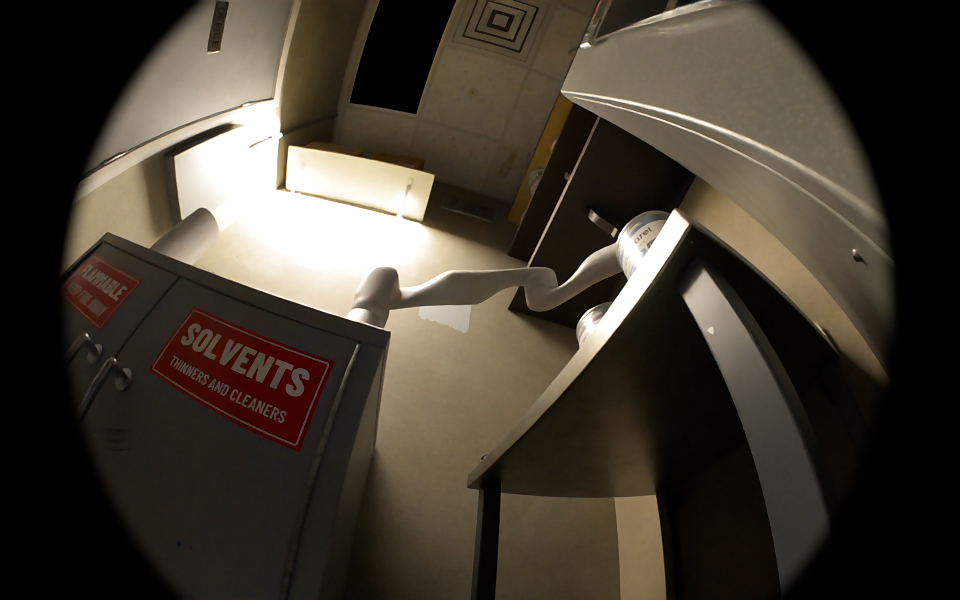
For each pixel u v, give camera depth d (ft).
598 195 3.359
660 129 0.820
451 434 2.920
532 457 1.475
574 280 2.479
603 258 2.324
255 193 4.422
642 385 1.048
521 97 5.936
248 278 3.376
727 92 0.295
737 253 0.708
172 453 0.720
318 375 1.309
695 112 0.387
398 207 5.515
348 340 1.512
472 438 2.956
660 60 0.495
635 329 0.869
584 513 2.605
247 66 2.525
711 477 1.744
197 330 1.163
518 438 1.353
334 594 0.985
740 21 0.212
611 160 3.054
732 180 0.764
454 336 3.882
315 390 1.251
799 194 0.256
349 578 1.605
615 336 0.893
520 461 1.515
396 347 3.476
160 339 1.009
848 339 0.883
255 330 1.331
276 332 1.377
